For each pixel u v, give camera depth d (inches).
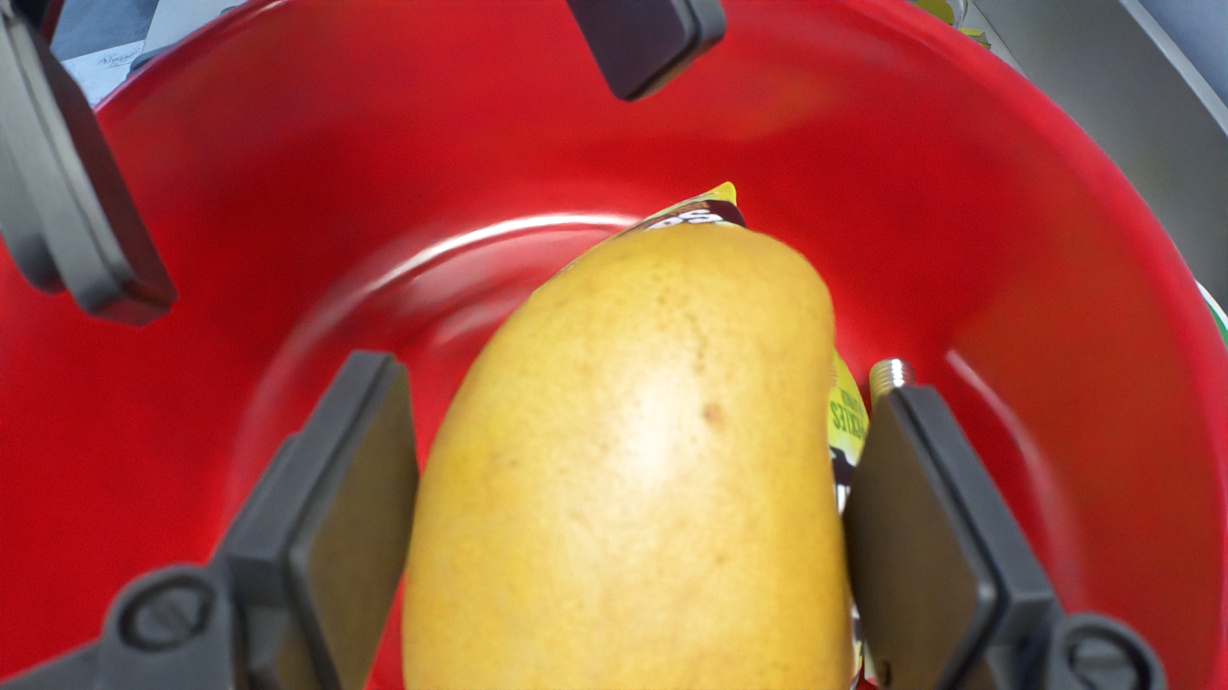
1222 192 11.78
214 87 9.32
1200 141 12.09
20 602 6.42
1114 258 8.01
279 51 9.77
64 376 8.06
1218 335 6.91
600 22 4.80
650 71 4.60
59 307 7.98
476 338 12.79
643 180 13.90
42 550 7.08
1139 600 6.68
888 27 9.69
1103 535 7.66
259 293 11.62
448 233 13.80
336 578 2.86
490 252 13.84
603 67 5.06
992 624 2.51
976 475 3.01
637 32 4.50
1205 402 6.65
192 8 18.31
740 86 11.72
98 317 3.02
